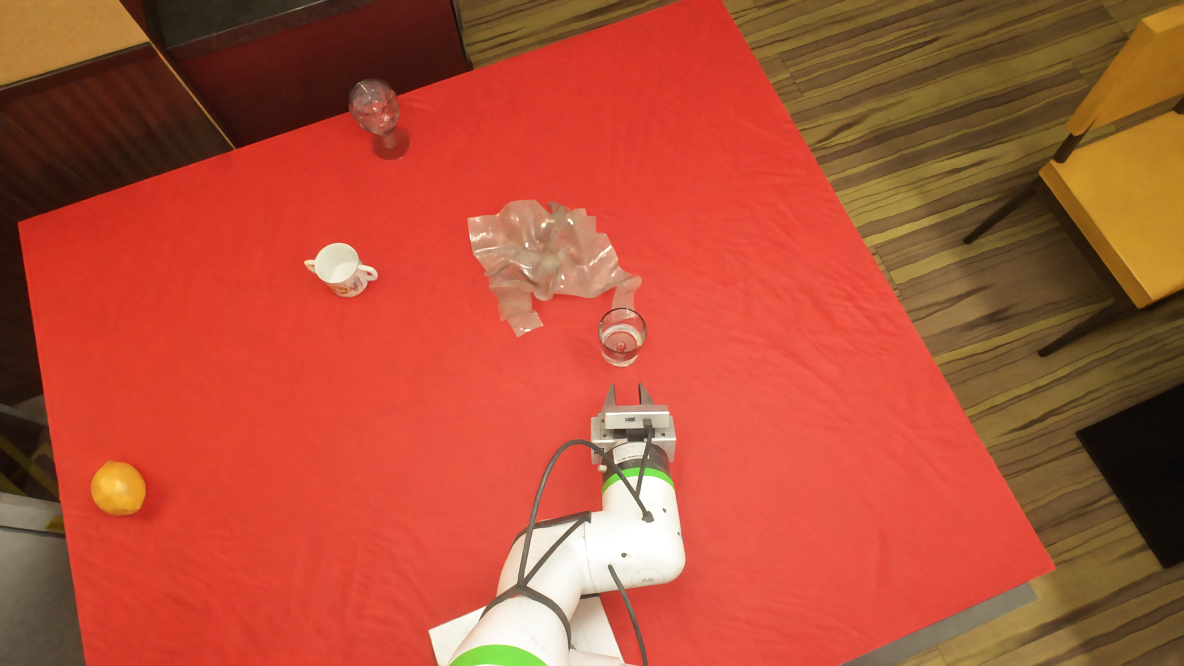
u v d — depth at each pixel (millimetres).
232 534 1235
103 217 1442
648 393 1176
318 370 1327
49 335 1362
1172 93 1737
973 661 1876
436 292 1372
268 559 1220
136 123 1414
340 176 1460
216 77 1428
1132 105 1704
